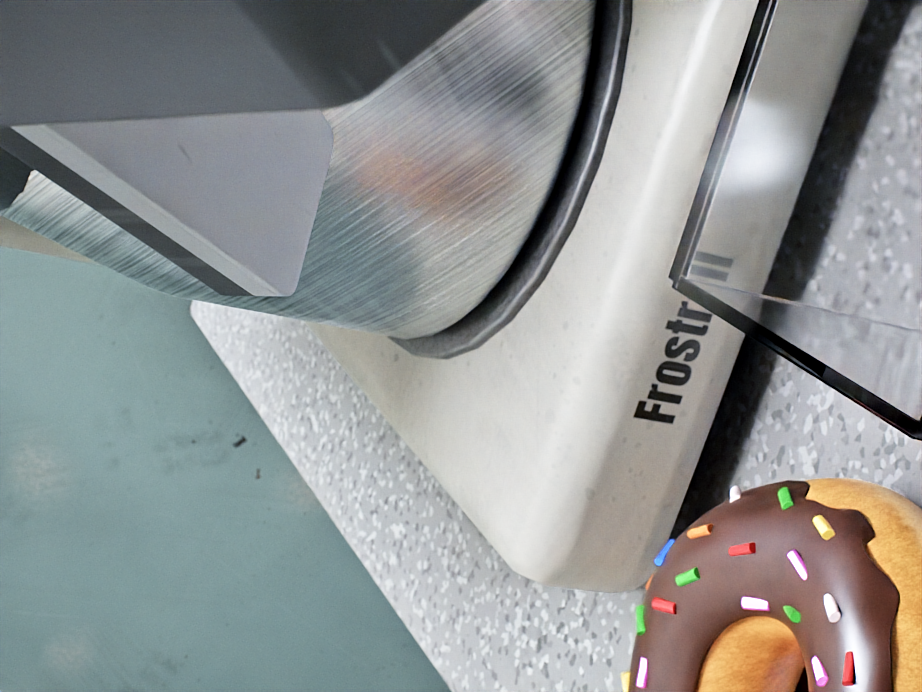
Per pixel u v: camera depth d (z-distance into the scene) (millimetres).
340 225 406
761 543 354
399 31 109
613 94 409
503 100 402
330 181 397
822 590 338
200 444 855
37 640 861
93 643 873
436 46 393
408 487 588
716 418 442
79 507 843
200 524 871
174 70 111
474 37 397
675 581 371
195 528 870
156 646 887
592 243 410
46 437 824
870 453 388
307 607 911
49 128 150
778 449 417
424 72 393
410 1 107
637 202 398
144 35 108
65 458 831
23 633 856
